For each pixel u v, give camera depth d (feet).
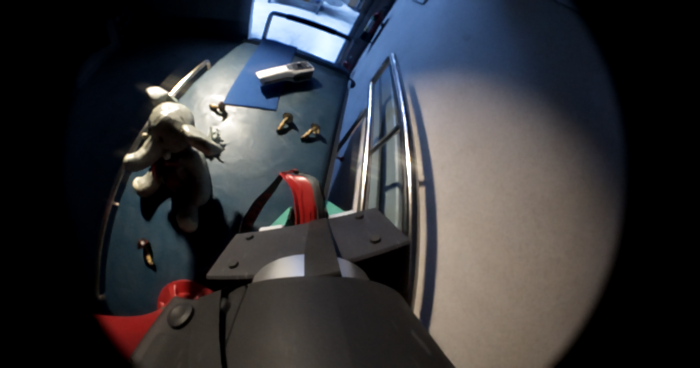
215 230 0.900
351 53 5.664
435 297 0.608
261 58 1.681
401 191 1.167
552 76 0.254
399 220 1.059
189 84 3.421
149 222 0.639
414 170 0.657
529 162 0.397
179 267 0.659
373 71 2.994
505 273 0.362
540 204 0.319
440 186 0.870
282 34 6.330
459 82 0.866
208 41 4.311
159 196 0.749
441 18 1.115
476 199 0.622
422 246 0.843
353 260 0.220
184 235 0.769
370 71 3.221
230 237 0.933
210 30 4.066
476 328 0.337
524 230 0.356
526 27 0.306
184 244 0.745
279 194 1.212
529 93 0.393
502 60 0.525
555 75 0.237
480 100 0.691
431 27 1.286
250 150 1.236
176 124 0.537
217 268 0.201
